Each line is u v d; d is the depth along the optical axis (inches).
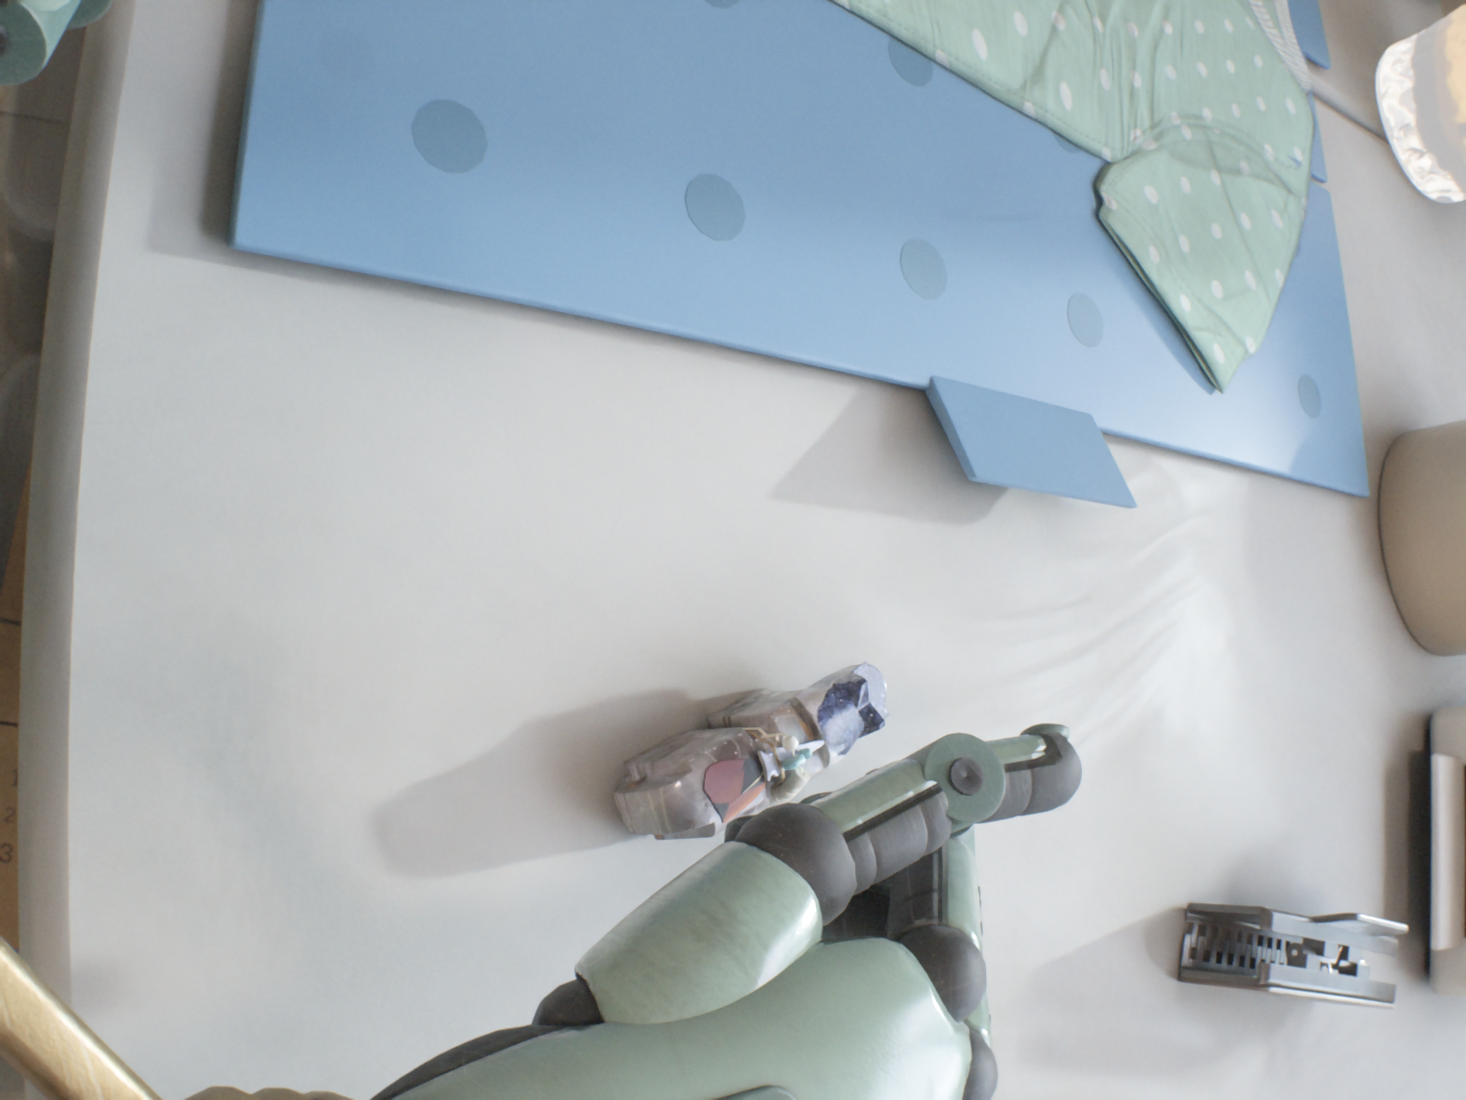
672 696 11.09
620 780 10.60
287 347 9.46
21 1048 4.38
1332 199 20.35
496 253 10.36
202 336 9.07
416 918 9.43
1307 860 16.89
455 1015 9.48
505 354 10.59
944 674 13.08
